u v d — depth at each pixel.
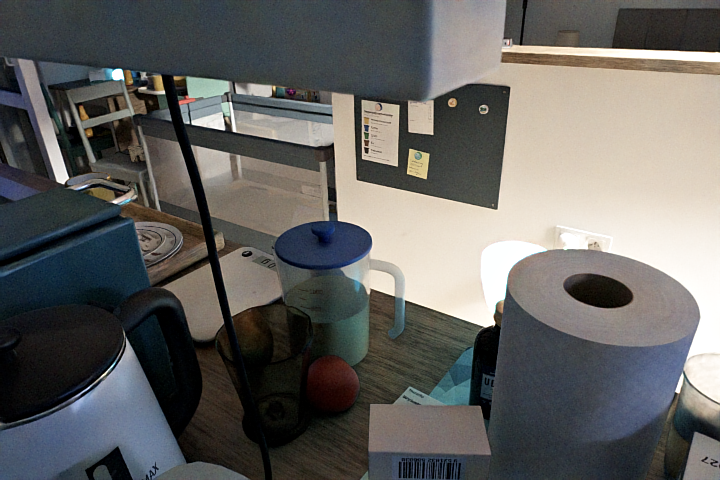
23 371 0.316
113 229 0.472
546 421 0.352
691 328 0.316
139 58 0.171
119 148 3.276
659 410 0.337
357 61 0.123
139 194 3.652
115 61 0.179
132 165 2.811
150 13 0.159
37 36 0.202
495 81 1.445
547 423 0.352
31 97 2.655
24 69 2.597
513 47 1.411
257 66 0.142
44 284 0.431
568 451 0.352
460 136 1.567
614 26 4.211
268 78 0.142
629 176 1.344
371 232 1.942
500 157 1.521
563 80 1.342
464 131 1.553
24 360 0.325
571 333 0.316
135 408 0.356
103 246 0.468
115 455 0.339
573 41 4.240
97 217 0.471
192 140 2.375
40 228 0.443
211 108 2.915
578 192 1.437
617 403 0.324
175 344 0.465
